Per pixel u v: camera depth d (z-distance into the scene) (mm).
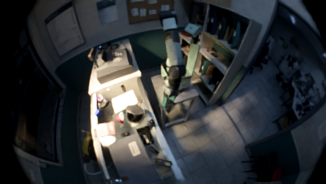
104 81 909
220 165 1269
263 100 2038
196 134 1595
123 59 941
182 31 1732
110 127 675
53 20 465
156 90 1068
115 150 561
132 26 1408
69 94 1469
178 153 1414
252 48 886
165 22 432
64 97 1241
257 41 773
